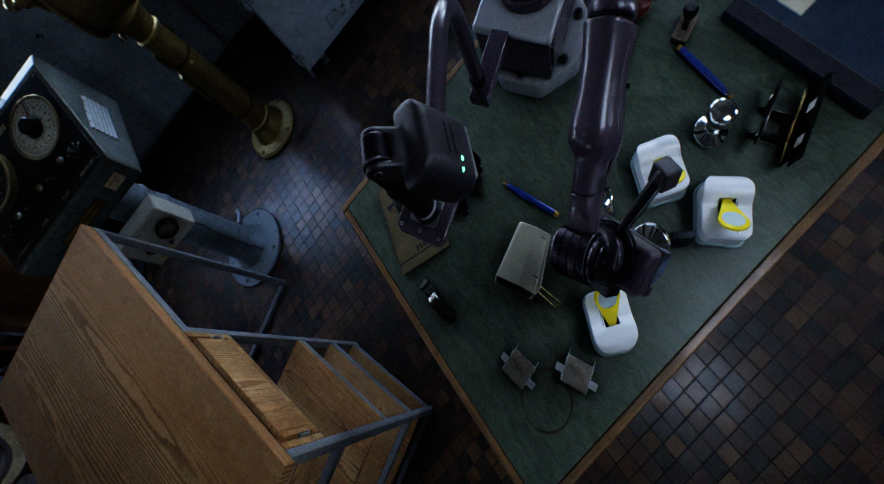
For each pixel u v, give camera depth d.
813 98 0.682
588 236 0.410
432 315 0.881
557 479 0.726
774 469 1.263
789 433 1.269
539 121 0.891
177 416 0.920
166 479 0.891
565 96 0.882
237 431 0.851
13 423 1.128
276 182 2.296
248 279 2.175
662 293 0.731
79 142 1.269
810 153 0.698
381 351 1.831
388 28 2.248
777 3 0.749
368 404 1.315
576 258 0.409
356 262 1.984
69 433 1.037
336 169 2.158
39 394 1.115
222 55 2.567
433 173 0.314
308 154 2.255
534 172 0.869
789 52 0.724
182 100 2.583
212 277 2.316
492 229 0.875
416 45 2.149
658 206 0.761
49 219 1.284
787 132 0.714
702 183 0.735
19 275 1.976
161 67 2.388
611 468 1.415
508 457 0.763
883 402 1.210
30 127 1.243
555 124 0.876
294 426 0.931
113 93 2.303
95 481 0.967
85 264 1.172
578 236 0.416
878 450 1.191
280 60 2.516
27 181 1.284
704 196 0.690
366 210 1.004
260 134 2.286
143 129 2.528
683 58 0.809
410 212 0.450
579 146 0.401
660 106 0.805
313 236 2.115
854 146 0.679
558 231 0.434
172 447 0.905
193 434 0.892
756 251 0.694
